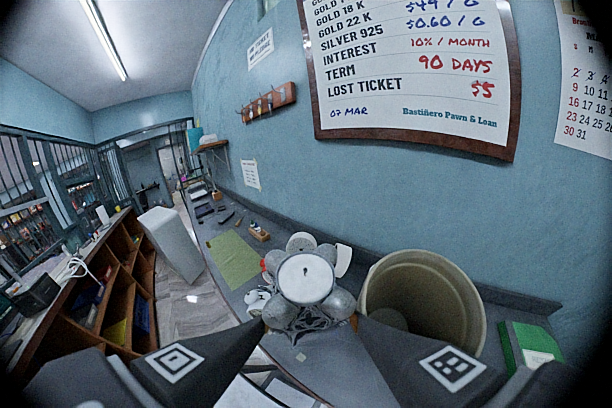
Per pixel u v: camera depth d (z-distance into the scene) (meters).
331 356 0.170
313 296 0.065
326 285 0.071
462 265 0.174
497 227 0.095
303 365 0.156
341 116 0.311
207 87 0.908
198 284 1.145
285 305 0.062
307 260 0.089
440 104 0.139
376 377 0.093
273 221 0.761
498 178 0.086
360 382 0.094
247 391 0.100
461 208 0.173
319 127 0.368
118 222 0.695
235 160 0.884
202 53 0.751
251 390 0.104
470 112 0.096
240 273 0.442
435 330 0.098
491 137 0.077
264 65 0.410
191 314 0.779
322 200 0.485
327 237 0.508
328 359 0.164
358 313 0.067
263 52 0.379
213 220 0.832
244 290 0.374
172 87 1.102
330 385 0.102
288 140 0.490
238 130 0.722
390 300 0.242
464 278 0.102
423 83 0.144
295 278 0.077
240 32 0.392
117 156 0.847
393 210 0.316
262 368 0.271
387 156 0.284
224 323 0.778
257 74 0.455
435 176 0.210
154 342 0.331
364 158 0.329
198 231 0.712
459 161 0.156
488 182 0.108
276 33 0.299
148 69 0.532
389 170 0.292
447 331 0.072
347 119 0.303
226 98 0.708
